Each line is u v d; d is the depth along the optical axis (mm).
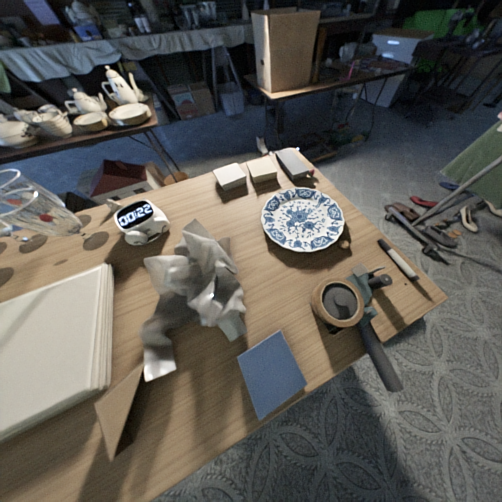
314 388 275
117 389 249
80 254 424
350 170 1937
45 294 339
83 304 327
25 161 2206
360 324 285
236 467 773
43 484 228
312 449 797
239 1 2620
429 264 1288
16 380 265
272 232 426
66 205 1534
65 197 1564
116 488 225
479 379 919
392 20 3319
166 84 2992
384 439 808
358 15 2893
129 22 2351
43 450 245
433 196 1679
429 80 2194
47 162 2180
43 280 388
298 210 476
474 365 952
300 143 2076
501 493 717
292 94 1296
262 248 420
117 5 2215
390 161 2011
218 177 530
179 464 234
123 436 241
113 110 1072
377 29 3328
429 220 1517
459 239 1402
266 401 245
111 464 236
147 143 2381
